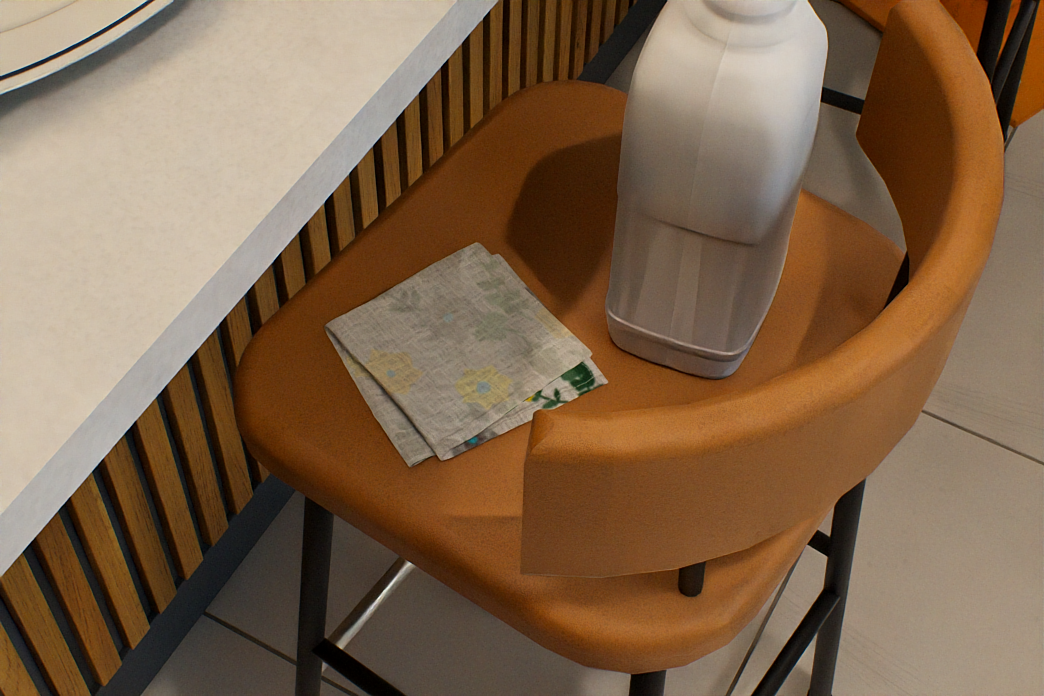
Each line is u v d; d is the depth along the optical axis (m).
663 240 0.852
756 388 0.717
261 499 1.572
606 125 1.073
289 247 1.384
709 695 1.515
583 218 1.020
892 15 0.892
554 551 0.762
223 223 0.659
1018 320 1.808
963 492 1.663
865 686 1.524
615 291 0.909
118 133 0.690
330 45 0.728
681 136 0.788
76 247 0.649
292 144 0.688
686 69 0.770
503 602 0.861
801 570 1.601
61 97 0.703
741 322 0.889
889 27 0.899
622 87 2.035
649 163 0.811
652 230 0.850
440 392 0.927
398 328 0.955
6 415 0.597
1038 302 1.825
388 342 0.948
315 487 0.907
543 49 1.766
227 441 1.433
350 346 0.941
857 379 0.721
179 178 0.674
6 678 1.243
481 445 0.910
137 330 0.623
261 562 1.596
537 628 0.855
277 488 1.597
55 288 0.635
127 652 1.437
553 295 0.980
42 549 1.212
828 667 1.428
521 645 1.544
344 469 0.899
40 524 0.598
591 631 0.842
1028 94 2.023
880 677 1.530
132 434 1.288
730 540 0.780
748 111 0.766
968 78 0.843
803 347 0.958
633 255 0.874
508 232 1.012
